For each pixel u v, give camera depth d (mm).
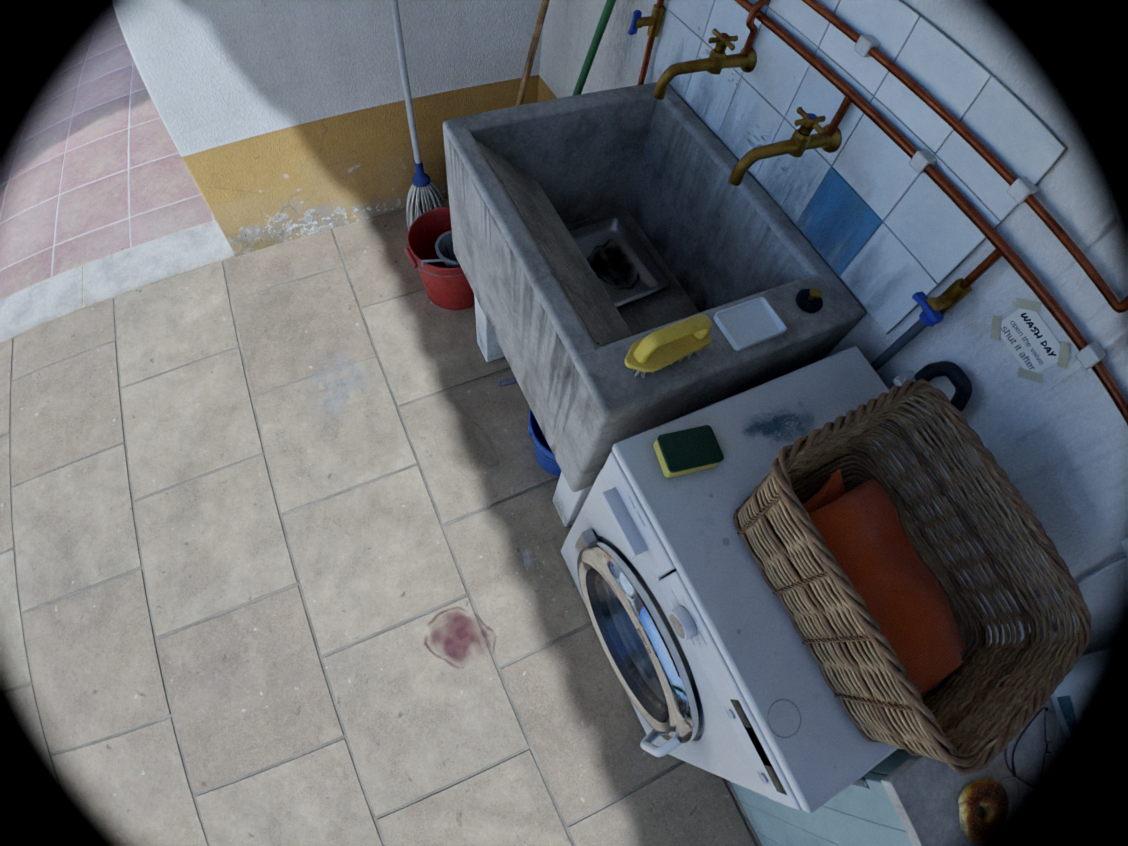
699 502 829
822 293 1008
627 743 1408
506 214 1021
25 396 1672
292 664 1415
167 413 1701
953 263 799
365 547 1578
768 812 1140
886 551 783
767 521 717
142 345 1804
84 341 1790
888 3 711
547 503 1689
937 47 676
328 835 1240
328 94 1640
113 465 1604
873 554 759
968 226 752
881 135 829
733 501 835
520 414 1819
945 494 769
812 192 1013
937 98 714
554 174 1352
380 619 1494
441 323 1953
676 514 817
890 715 605
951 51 659
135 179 2165
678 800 1352
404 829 1267
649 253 1476
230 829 1214
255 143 1667
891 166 836
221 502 1592
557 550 1626
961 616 773
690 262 1400
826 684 723
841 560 752
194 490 1599
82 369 1740
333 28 1466
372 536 1594
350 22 1472
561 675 1473
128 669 1352
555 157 1304
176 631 1419
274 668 1405
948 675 738
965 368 852
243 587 1490
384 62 1630
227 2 1263
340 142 1810
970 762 513
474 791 1324
